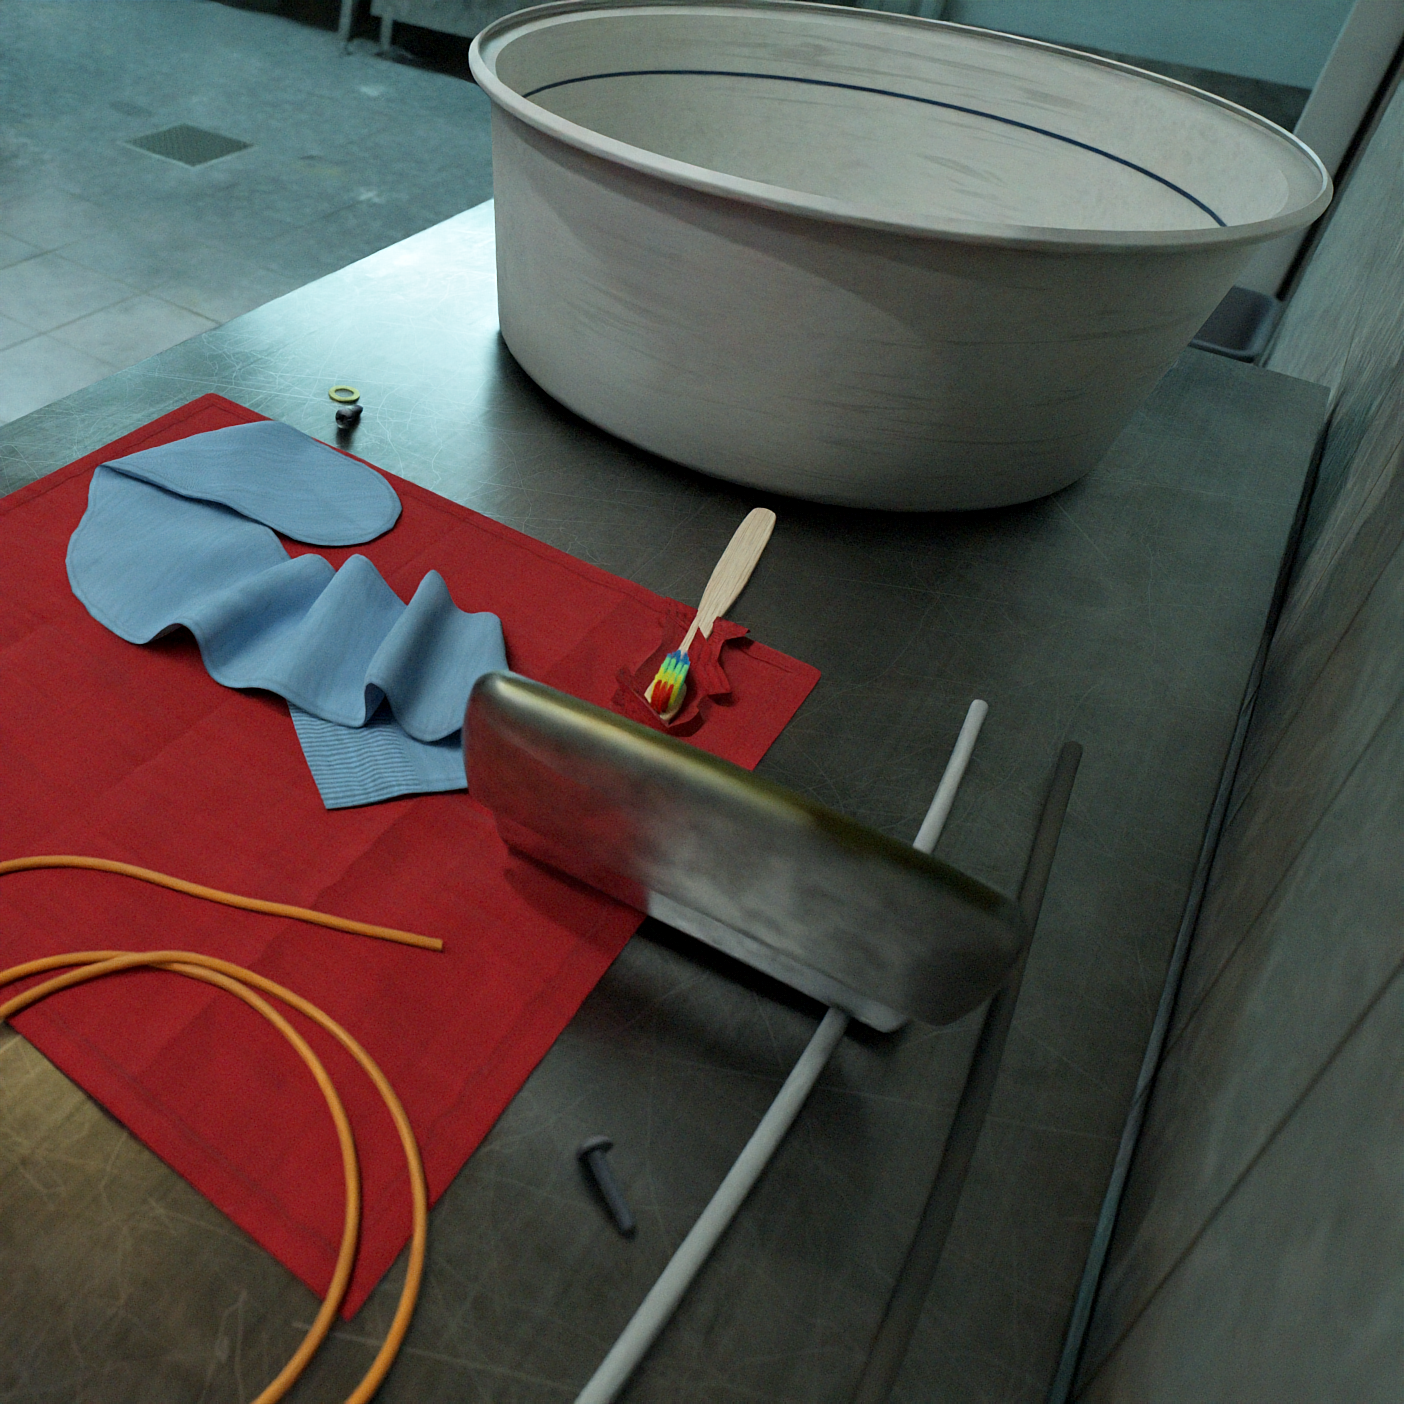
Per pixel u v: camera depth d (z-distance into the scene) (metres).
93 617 0.535
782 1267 0.335
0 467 0.631
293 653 0.501
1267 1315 0.223
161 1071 0.369
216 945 0.406
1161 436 0.725
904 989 0.355
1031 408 0.592
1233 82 4.121
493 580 0.575
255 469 0.623
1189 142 0.713
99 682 0.505
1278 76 4.048
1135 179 0.743
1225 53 4.109
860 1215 0.348
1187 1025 0.389
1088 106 0.772
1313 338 1.257
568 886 0.434
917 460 0.609
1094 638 0.566
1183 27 4.152
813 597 0.580
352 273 0.851
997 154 0.815
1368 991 0.249
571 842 0.399
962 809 0.476
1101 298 0.554
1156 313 0.571
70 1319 0.315
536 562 0.588
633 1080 0.377
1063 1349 0.324
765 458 0.628
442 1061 0.377
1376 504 0.490
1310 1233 0.221
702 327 0.607
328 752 0.476
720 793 0.358
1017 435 0.603
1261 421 0.748
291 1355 0.311
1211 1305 0.253
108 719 0.488
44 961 0.394
